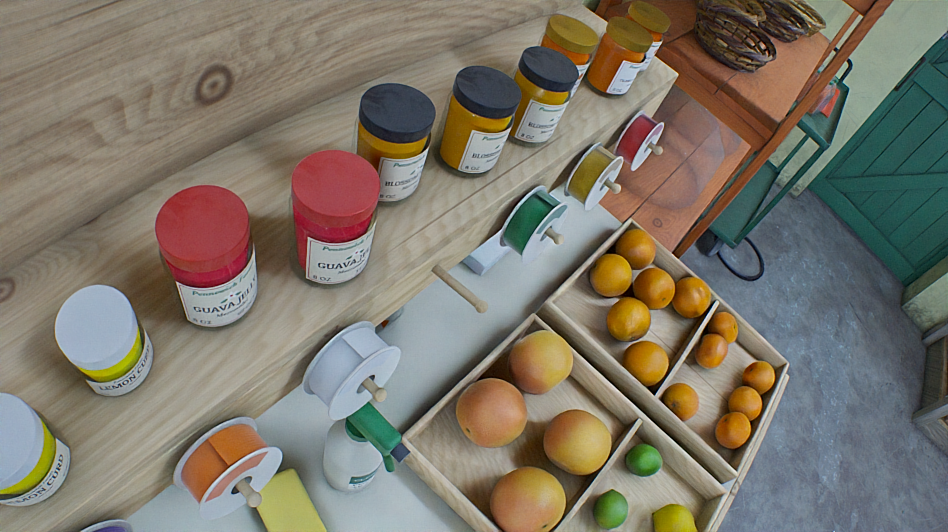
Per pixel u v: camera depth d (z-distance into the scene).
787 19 1.254
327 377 0.434
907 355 2.523
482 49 0.712
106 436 0.325
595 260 0.968
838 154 2.834
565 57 0.575
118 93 0.354
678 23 1.024
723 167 1.535
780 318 2.353
